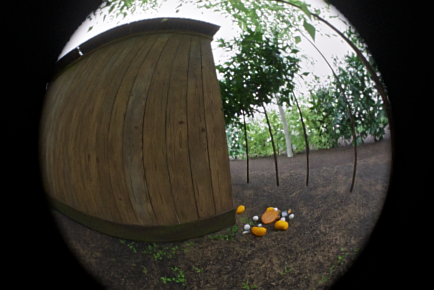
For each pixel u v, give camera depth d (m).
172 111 0.609
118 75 0.382
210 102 0.744
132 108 0.475
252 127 11.118
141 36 0.424
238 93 1.605
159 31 0.532
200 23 0.658
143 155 0.495
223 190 0.699
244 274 0.167
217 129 0.740
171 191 0.568
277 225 0.470
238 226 0.660
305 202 0.619
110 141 0.380
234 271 0.204
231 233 0.580
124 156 0.429
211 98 0.753
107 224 0.205
